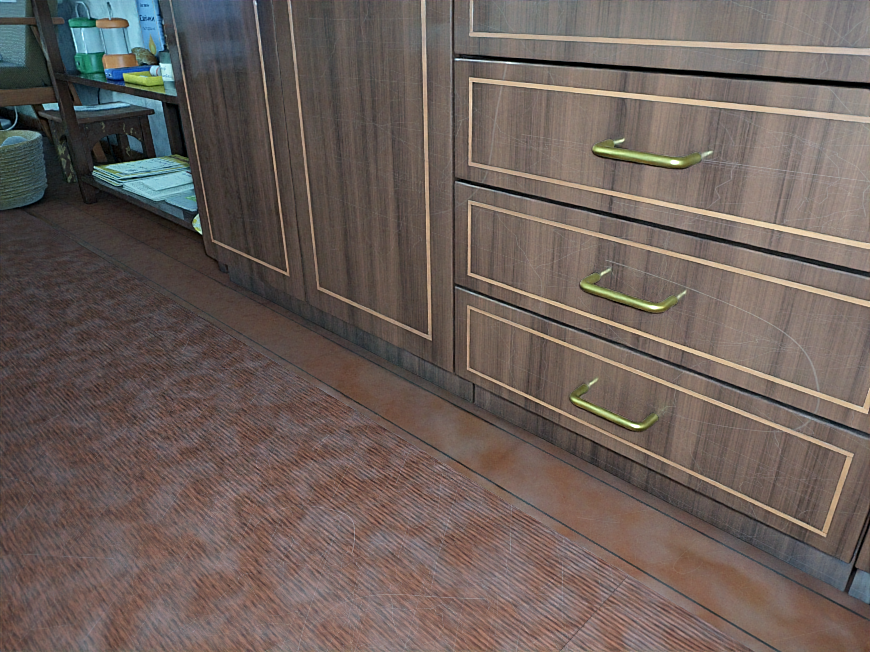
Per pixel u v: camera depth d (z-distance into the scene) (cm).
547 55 76.2
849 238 60.8
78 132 216.5
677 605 76.4
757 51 60.9
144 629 74.6
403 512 90.6
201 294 157.6
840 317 63.6
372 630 74.1
